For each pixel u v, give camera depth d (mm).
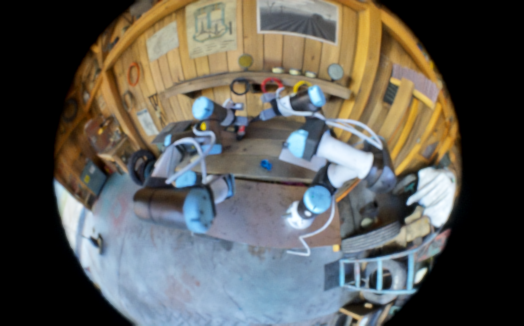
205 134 274
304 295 599
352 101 642
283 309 500
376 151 180
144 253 737
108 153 860
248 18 349
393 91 441
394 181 120
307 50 513
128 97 717
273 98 354
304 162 672
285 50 547
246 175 620
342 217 1171
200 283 688
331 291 553
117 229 779
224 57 614
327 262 830
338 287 563
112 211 952
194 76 722
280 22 362
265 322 375
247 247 1031
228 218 471
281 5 230
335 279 651
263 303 575
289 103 308
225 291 665
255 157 702
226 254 967
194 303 473
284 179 616
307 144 223
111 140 1126
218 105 296
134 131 1137
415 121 468
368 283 376
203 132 281
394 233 358
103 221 699
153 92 771
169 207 134
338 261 801
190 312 352
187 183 353
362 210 1154
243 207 507
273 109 365
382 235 427
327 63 552
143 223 1031
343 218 1159
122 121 859
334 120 283
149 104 878
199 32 402
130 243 741
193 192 158
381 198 1231
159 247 874
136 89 675
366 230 968
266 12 299
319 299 517
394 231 372
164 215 130
